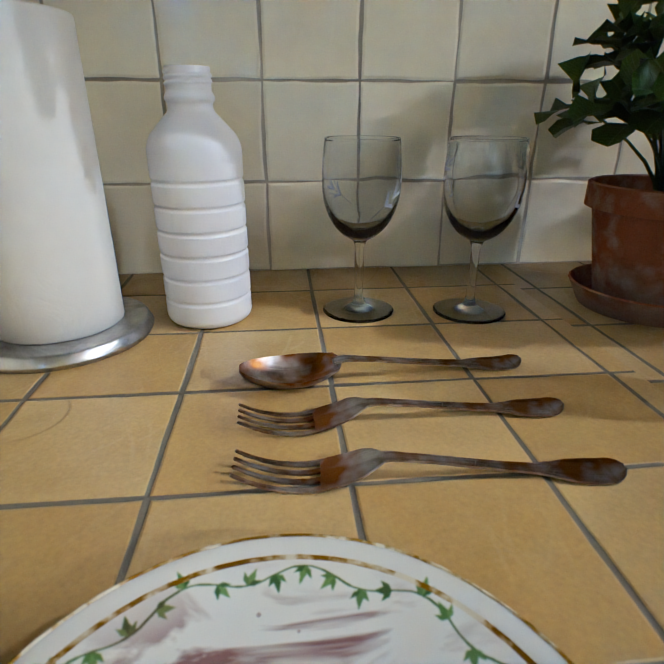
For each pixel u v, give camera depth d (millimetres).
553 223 616
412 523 235
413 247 611
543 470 263
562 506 245
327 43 516
